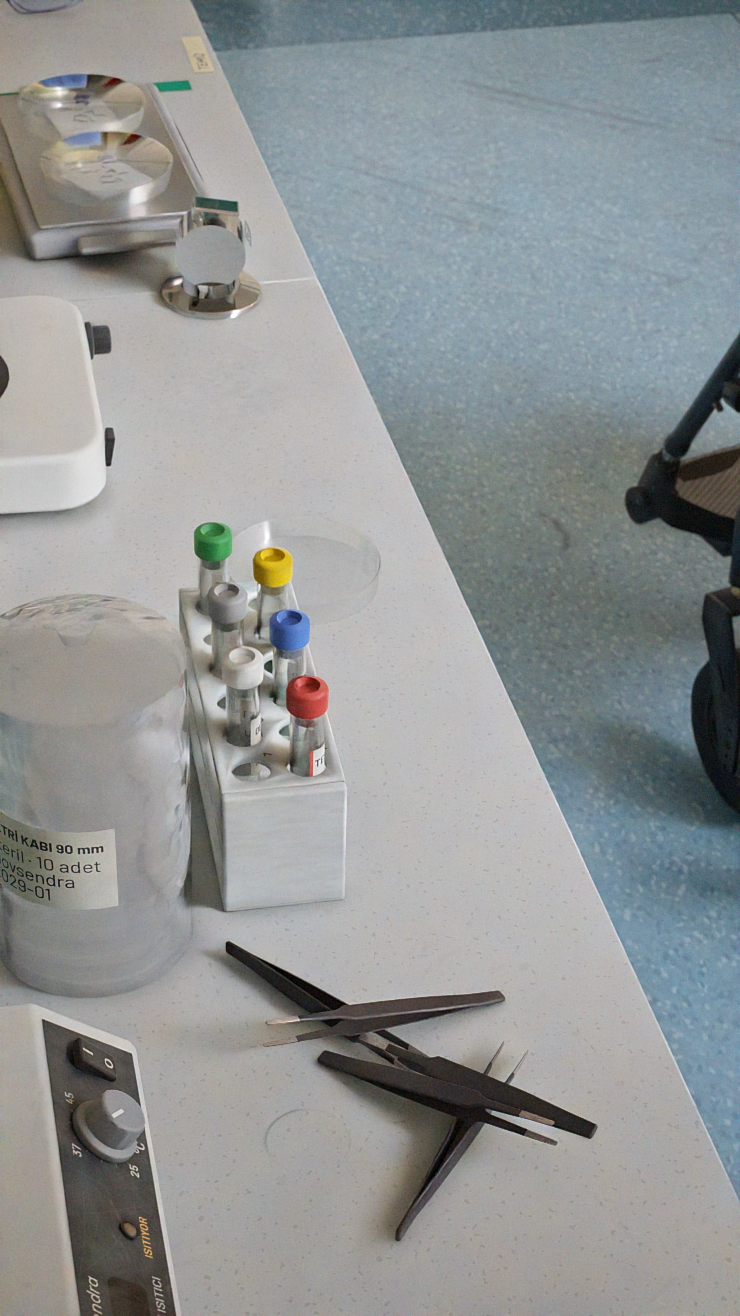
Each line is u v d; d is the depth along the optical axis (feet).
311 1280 3.215
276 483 4.746
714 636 8.226
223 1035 3.565
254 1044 3.552
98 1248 2.908
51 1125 3.026
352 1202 3.322
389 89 13.302
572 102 13.222
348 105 13.125
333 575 4.503
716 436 10.516
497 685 4.249
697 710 8.534
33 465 4.525
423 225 12.027
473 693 4.229
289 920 3.763
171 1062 3.520
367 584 4.482
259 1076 3.503
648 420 10.608
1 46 6.385
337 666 4.282
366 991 3.644
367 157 12.622
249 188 5.760
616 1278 3.229
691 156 12.720
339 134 12.834
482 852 3.899
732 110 13.187
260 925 3.753
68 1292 2.821
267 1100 3.466
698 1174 3.375
